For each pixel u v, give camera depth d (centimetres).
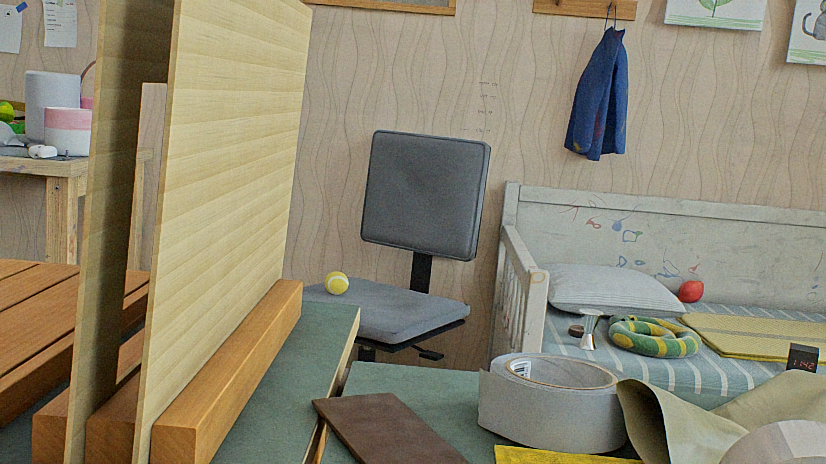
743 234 262.7
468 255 241.9
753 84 260.0
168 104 45.3
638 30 258.5
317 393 68.4
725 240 263.2
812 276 264.2
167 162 45.9
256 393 67.2
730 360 202.8
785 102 260.6
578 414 59.5
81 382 48.8
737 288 265.6
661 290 229.0
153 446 50.6
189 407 53.3
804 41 253.3
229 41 55.3
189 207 51.5
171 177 47.0
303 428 61.2
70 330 70.8
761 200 265.7
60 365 65.5
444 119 264.9
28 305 76.6
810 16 252.0
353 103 265.1
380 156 256.3
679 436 58.1
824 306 265.6
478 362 277.5
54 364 64.4
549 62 261.0
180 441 50.5
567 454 59.6
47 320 72.6
